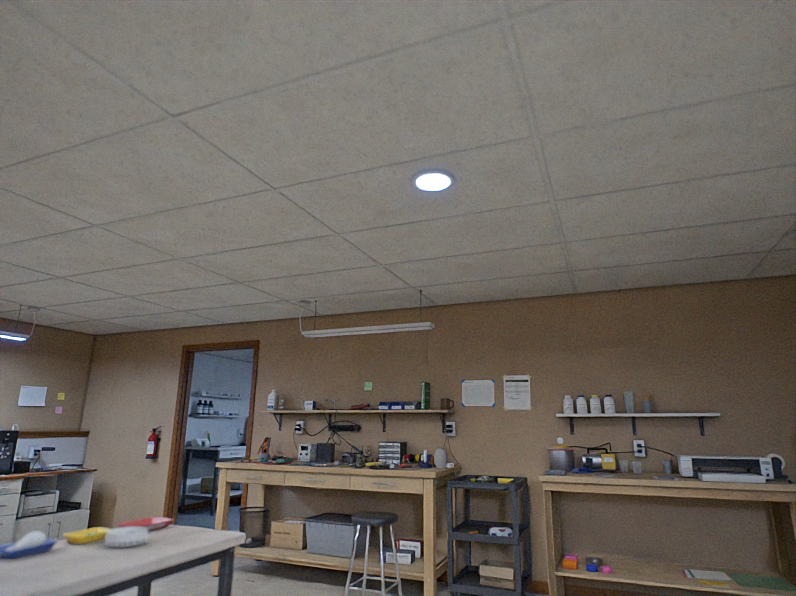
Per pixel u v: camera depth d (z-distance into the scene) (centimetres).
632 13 133.0
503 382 418.4
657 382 374.7
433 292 413.3
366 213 260.8
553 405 399.0
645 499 359.7
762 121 179.2
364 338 478.3
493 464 405.7
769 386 347.4
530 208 253.2
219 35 141.9
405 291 410.9
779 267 341.7
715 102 168.5
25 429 539.0
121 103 172.3
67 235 294.1
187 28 139.4
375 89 164.5
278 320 522.0
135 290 414.6
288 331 513.8
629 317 393.0
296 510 462.5
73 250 319.6
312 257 329.7
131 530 180.9
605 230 280.5
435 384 440.5
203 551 173.8
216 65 153.8
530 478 392.5
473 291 409.2
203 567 430.6
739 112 174.3
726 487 294.5
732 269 347.0
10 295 434.2
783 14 132.4
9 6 131.4
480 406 420.9
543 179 223.4
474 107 173.4
